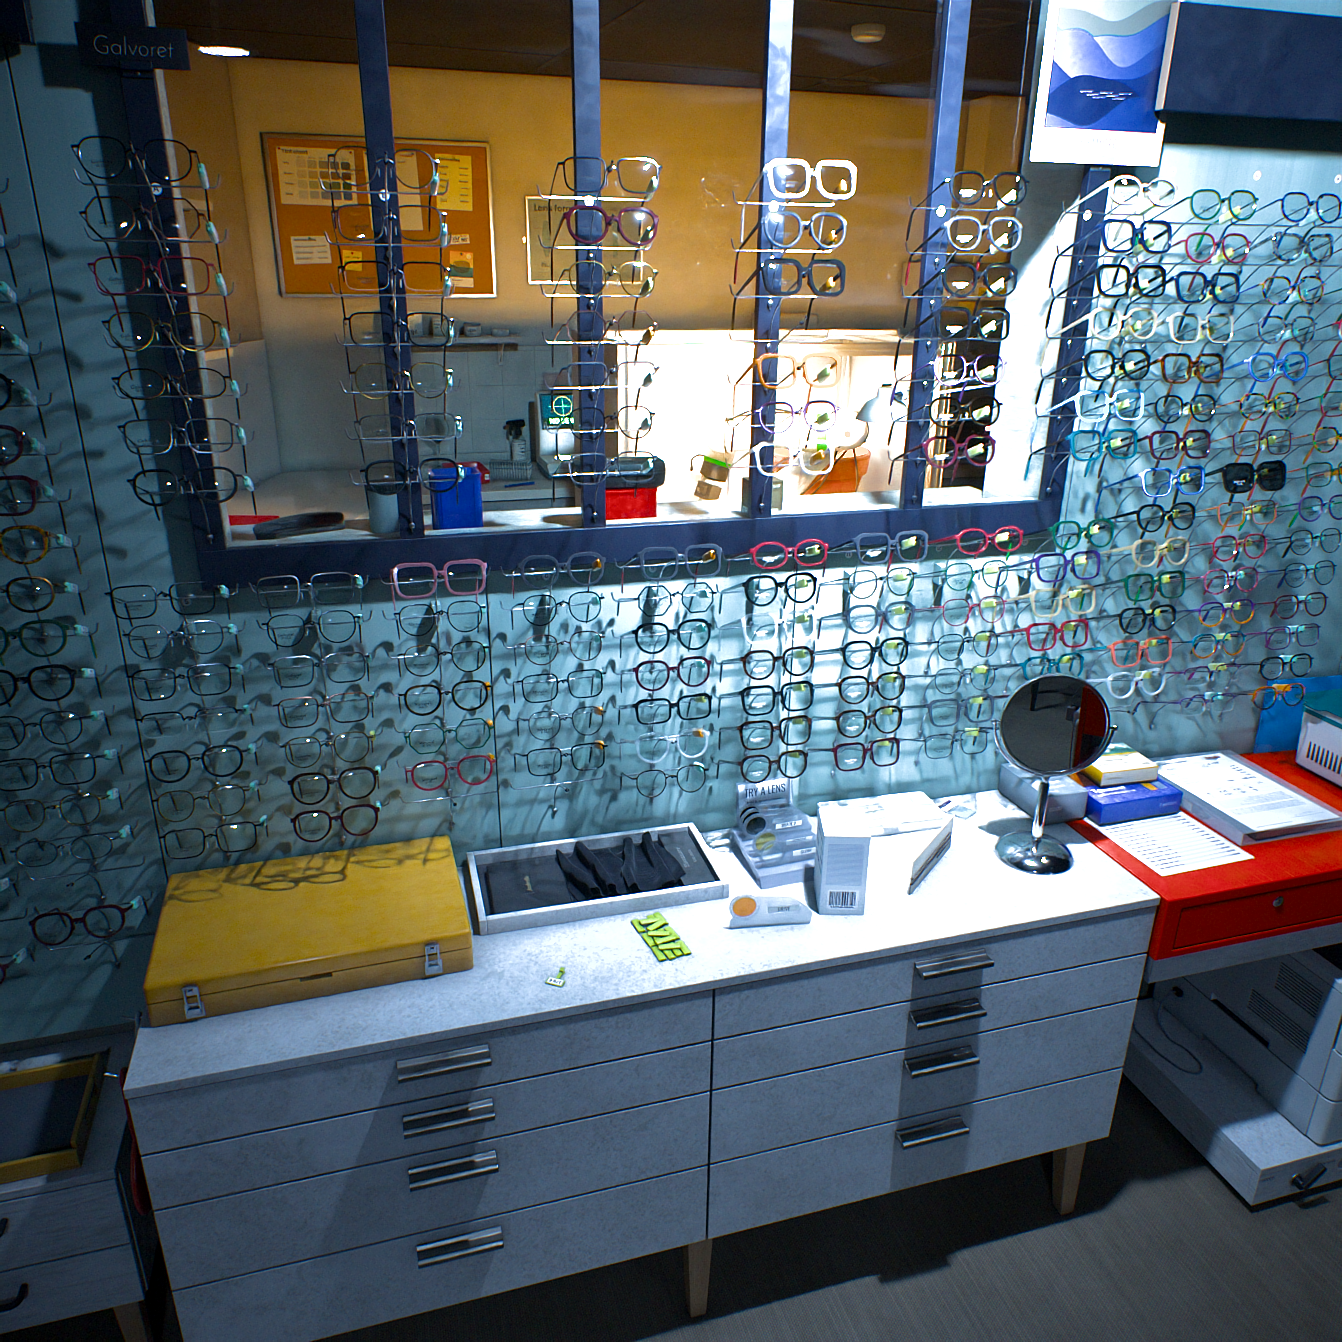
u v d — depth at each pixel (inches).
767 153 61.16
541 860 72.10
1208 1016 92.46
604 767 73.59
